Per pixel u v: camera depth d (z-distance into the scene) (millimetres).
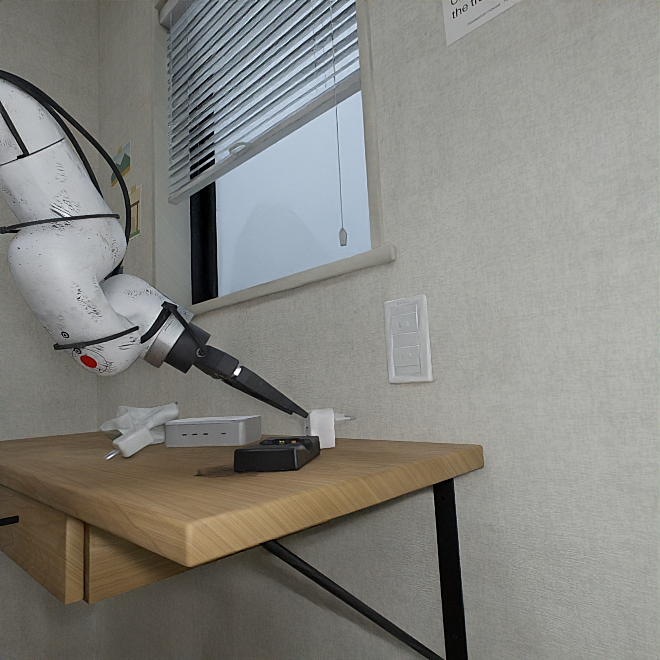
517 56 573
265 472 458
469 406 594
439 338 629
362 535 704
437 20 655
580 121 519
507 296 567
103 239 475
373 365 705
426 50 666
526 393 546
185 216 1284
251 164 1189
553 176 536
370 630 685
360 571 703
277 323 866
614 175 493
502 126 582
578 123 520
